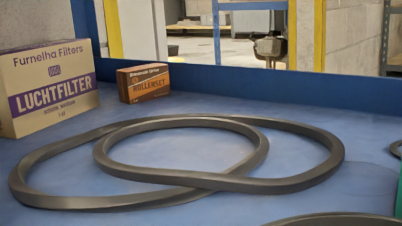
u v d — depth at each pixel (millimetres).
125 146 421
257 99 569
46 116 497
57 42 529
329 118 475
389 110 468
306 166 351
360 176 326
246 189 294
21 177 336
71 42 525
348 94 491
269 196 303
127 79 570
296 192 307
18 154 414
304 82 521
